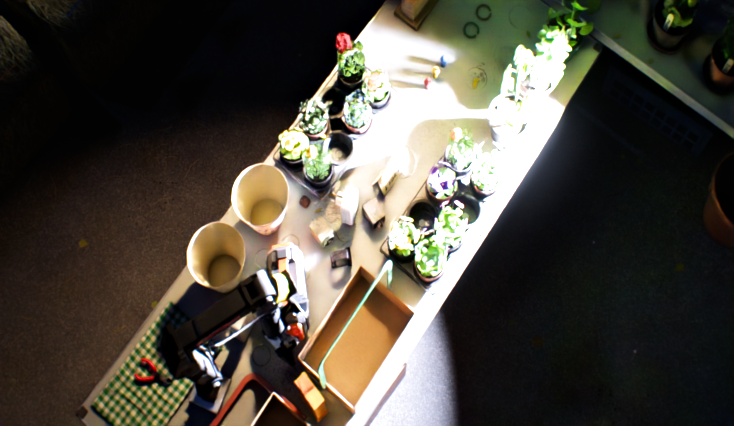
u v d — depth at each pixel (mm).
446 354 3334
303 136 2746
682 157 3598
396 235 2655
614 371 3298
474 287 3423
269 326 2320
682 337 3338
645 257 3452
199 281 2580
